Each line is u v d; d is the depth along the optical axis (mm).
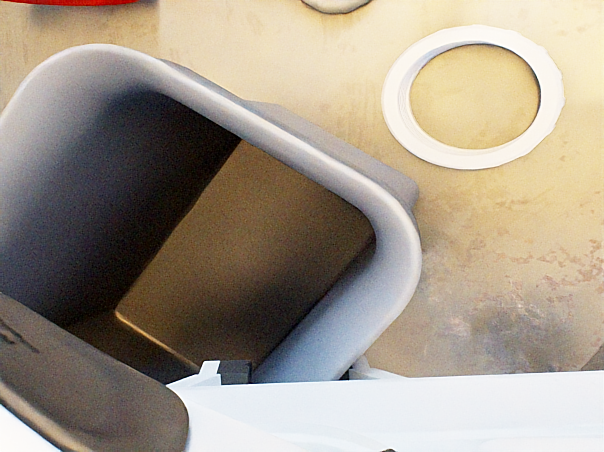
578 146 385
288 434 130
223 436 85
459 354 443
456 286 431
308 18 416
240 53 437
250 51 434
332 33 414
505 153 375
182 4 441
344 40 413
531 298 417
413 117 408
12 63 496
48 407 71
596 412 164
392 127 392
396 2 397
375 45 407
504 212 409
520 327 424
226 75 444
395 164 423
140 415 78
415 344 451
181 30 446
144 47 458
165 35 451
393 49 405
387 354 460
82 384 80
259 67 435
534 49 357
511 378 188
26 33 486
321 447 130
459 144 407
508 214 408
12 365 74
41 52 486
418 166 418
